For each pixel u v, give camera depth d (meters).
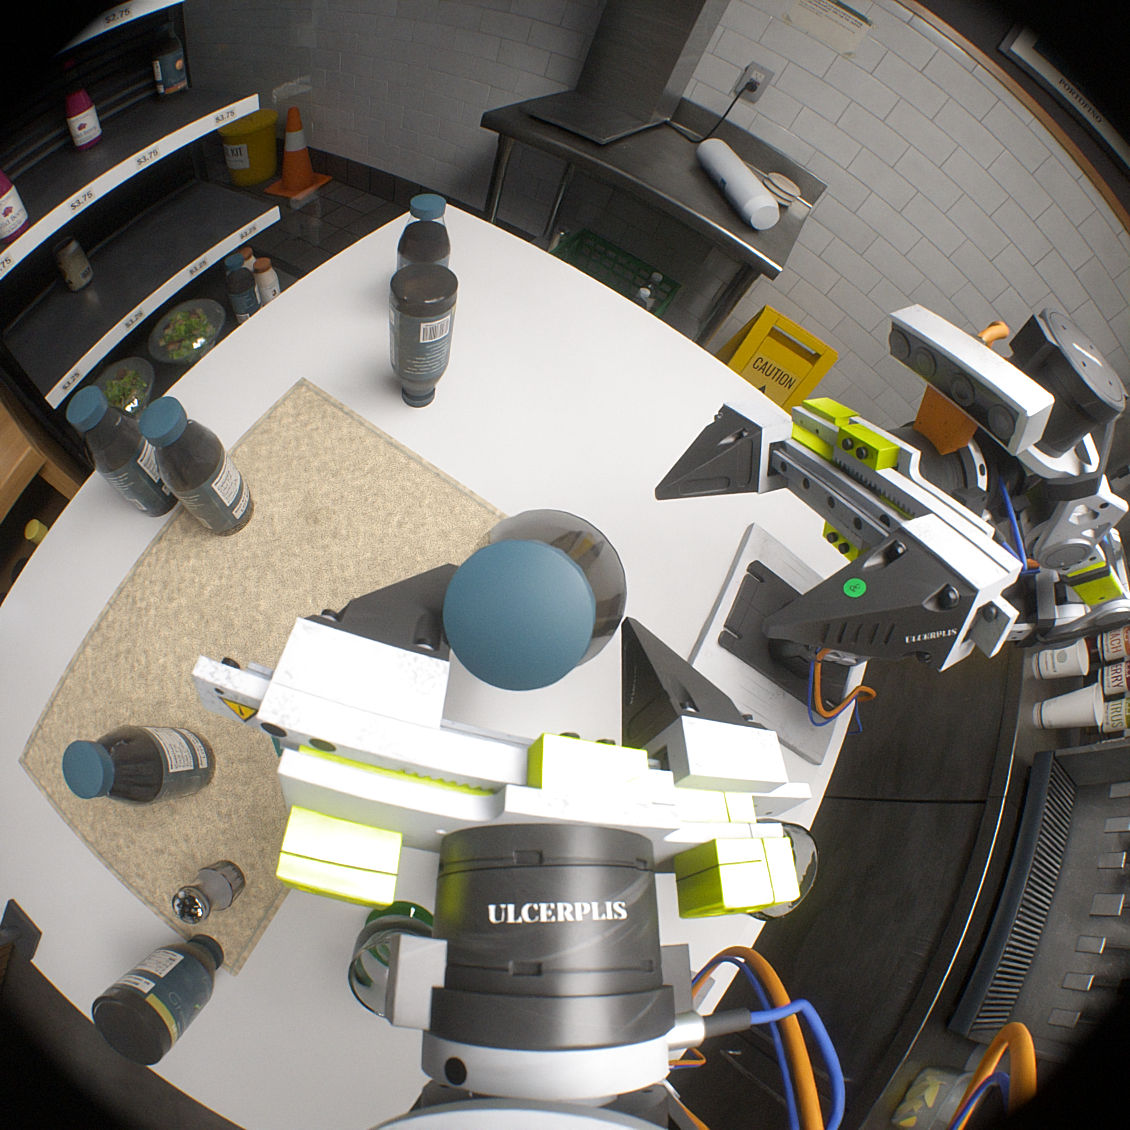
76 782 0.204
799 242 1.233
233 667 0.108
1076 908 0.413
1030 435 0.136
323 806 0.100
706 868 0.111
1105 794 0.499
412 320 0.422
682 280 1.592
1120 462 0.758
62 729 0.338
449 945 0.084
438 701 0.116
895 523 0.172
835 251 1.185
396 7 0.933
